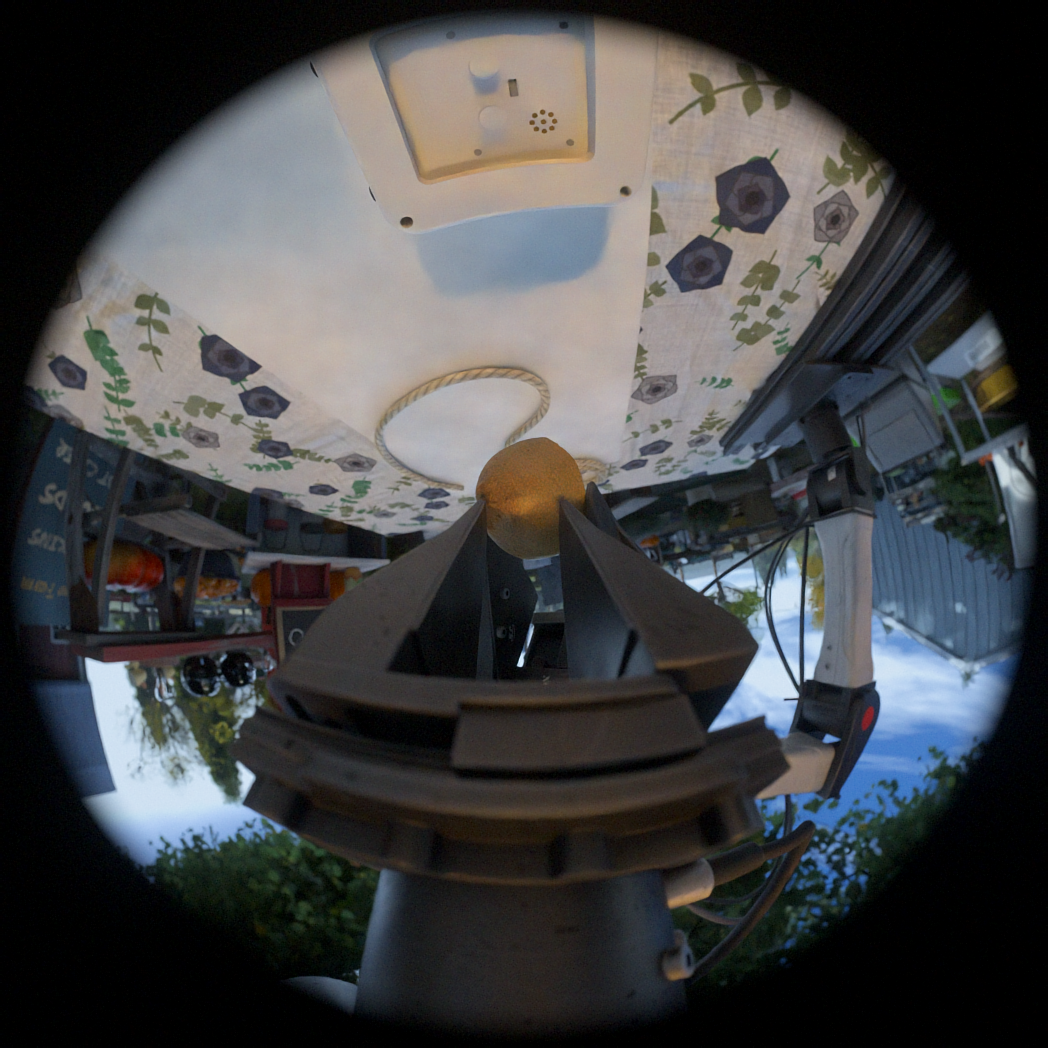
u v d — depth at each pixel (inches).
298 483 14.40
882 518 160.77
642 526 116.37
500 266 5.58
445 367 8.89
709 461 20.70
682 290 6.34
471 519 3.45
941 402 22.16
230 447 9.39
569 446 15.99
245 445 9.69
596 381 10.66
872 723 5.11
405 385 9.33
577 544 3.09
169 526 15.36
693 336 8.22
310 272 4.34
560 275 6.00
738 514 144.62
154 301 2.50
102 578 8.95
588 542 2.85
